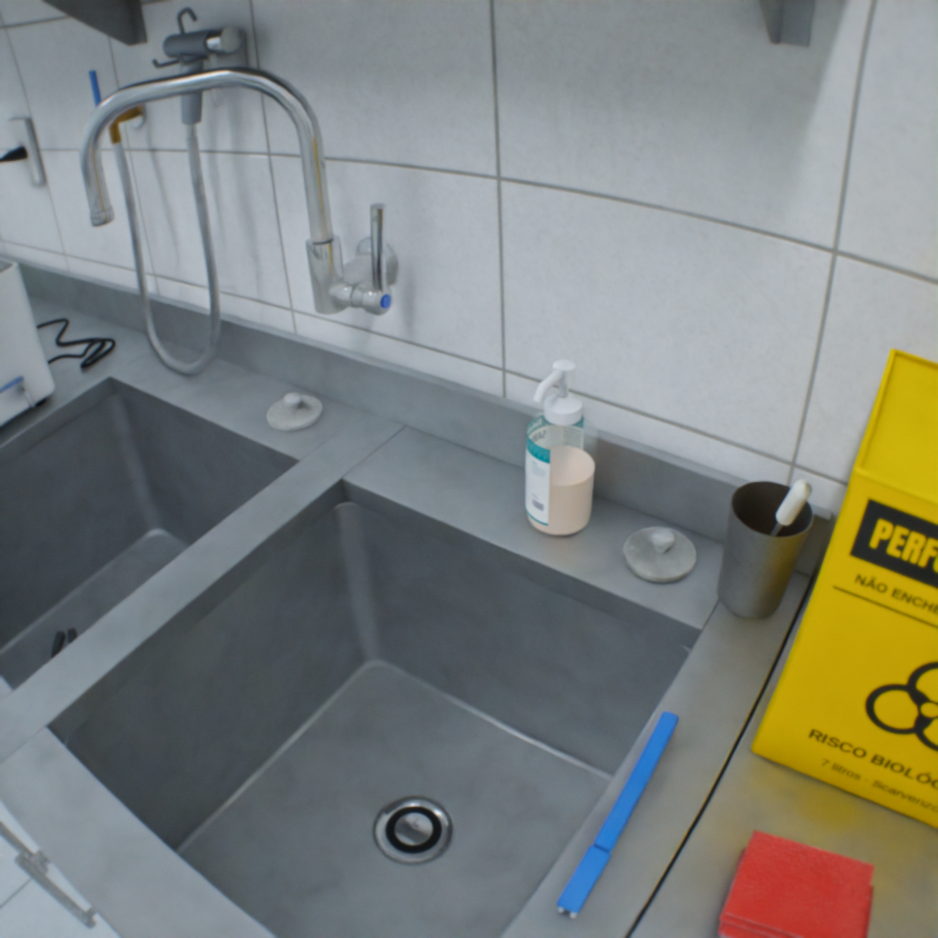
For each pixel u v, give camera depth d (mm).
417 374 845
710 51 486
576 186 621
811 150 485
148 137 909
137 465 1129
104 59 874
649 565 687
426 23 604
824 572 414
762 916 408
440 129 664
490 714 902
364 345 886
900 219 471
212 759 779
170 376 1025
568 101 578
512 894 720
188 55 715
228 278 968
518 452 812
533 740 874
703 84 505
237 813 806
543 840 770
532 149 624
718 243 574
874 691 432
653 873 464
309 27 673
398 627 919
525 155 632
